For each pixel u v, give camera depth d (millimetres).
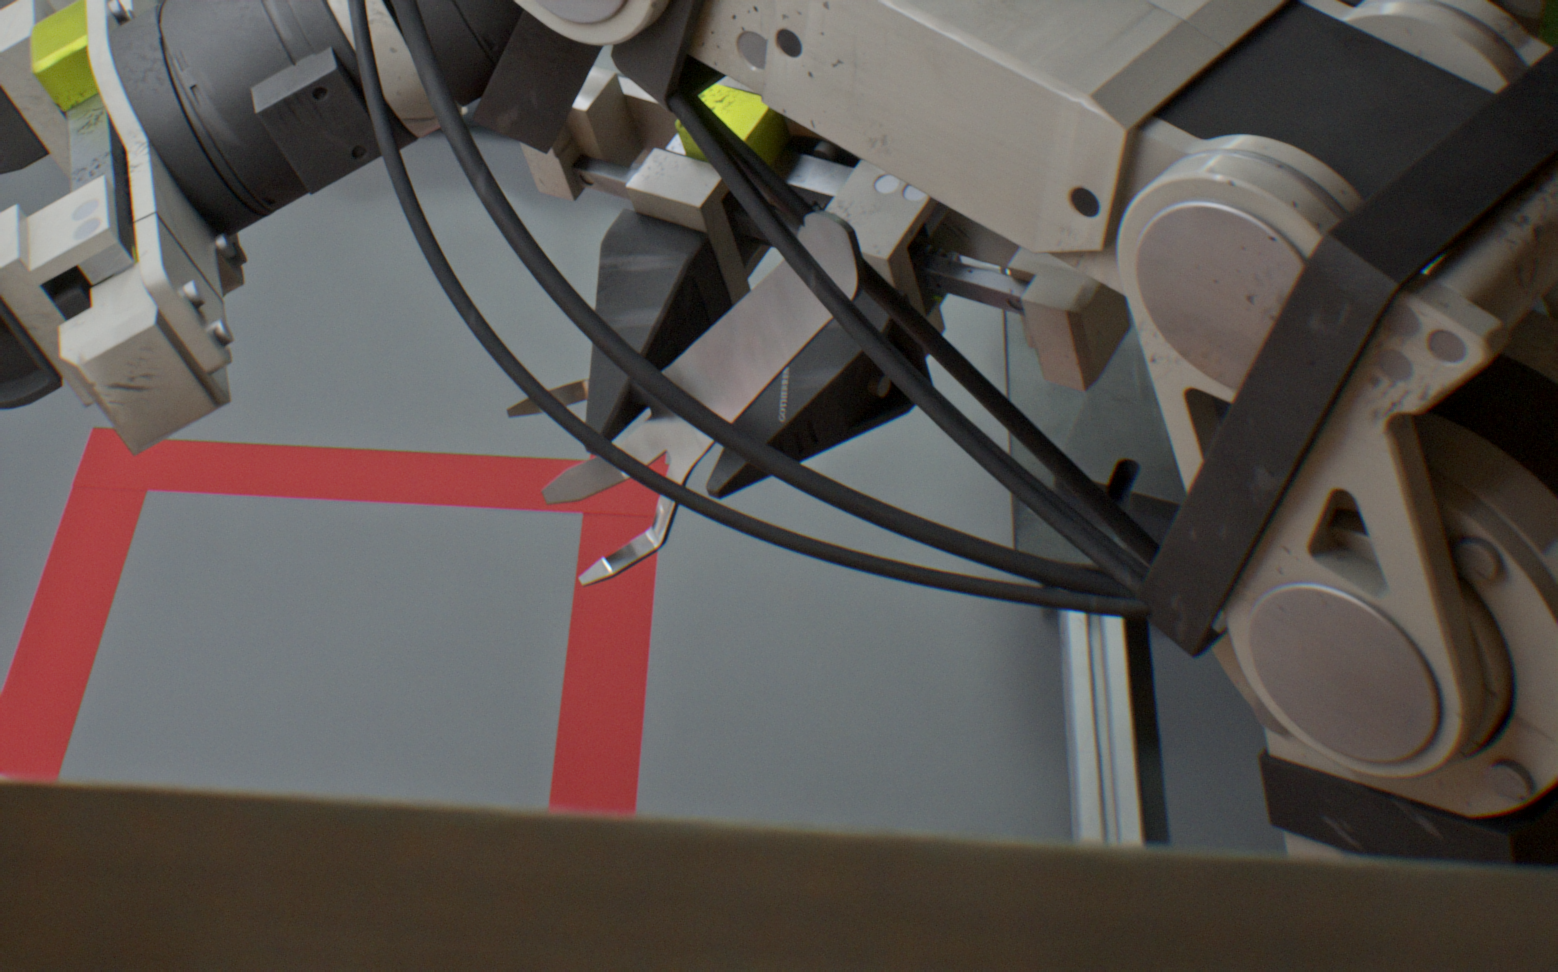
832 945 57
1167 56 513
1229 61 516
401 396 1111
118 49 641
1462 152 487
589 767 950
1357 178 491
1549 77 506
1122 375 1055
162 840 60
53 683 989
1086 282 676
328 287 1169
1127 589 538
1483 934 57
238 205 640
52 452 1089
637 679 983
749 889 59
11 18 696
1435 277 468
